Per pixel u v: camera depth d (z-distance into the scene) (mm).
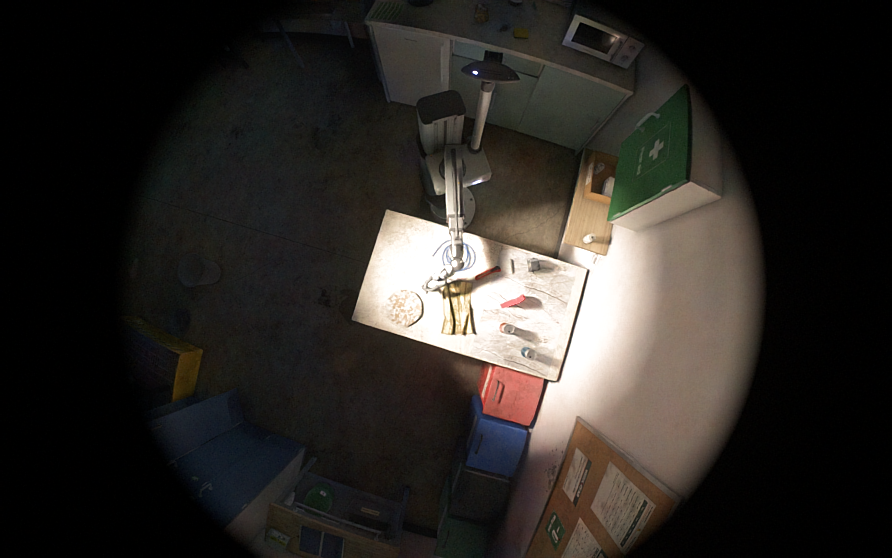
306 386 2370
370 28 1712
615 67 1591
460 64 1855
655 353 970
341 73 2548
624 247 1379
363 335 2394
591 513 966
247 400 2364
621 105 1778
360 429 2345
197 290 2428
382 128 2506
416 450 2331
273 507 1613
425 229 1694
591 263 1698
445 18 1618
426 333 1657
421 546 2056
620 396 1088
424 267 1680
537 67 1688
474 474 1738
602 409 1175
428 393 2361
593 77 1591
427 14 1621
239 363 2385
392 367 2376
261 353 2389
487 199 2458
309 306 2412
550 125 2200
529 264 1636
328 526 1612
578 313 1683
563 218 2435
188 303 2421
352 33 2421
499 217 2448
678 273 961
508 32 1608
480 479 1736
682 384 804
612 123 1875
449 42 1694
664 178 922
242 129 2522
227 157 2505
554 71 1674
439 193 1686
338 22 2169
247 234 2455
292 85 2546
